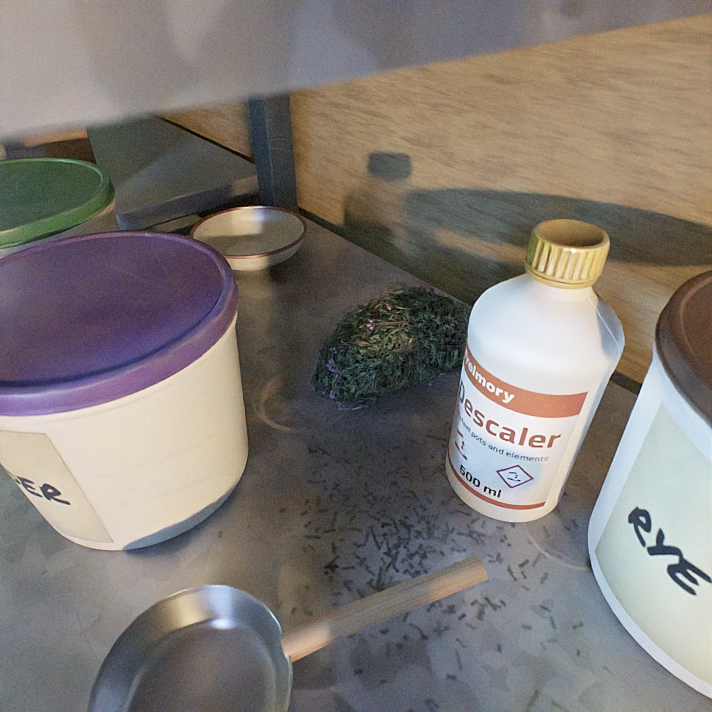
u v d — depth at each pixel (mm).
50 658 249
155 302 256
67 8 57
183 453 263
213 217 573
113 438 232
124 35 61
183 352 227
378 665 247
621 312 429
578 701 235
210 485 294
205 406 261
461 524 307
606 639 256
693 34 317
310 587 277
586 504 318
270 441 357
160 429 243
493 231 495
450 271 561
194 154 743
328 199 677
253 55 73
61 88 60
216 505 309
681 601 217
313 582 279
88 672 245
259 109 566
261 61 74
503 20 102
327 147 634
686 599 214
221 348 255
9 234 318
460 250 537
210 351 248
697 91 328
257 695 235
